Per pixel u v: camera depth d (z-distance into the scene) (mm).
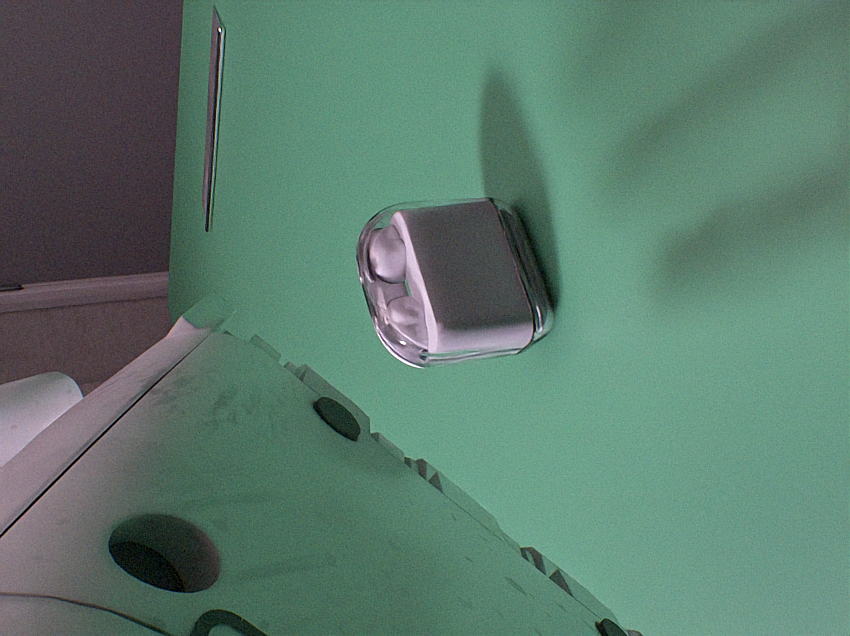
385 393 341
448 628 54
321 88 367
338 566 50
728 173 156
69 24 940
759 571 161
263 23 442
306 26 376
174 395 58
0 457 93
